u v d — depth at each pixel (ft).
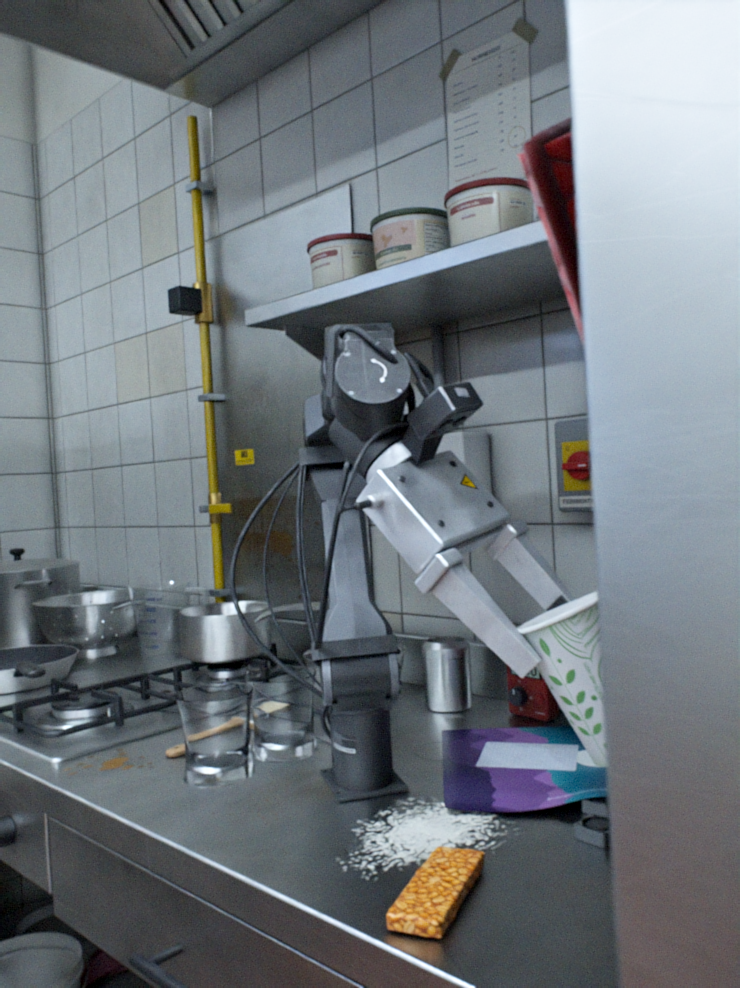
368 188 4.544
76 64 6.775
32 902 7.081
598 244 0.802
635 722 0.798
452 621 4.276
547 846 2.392
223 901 2.377
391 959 1.911
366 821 2.642
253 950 2.320
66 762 3.411
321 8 4.426
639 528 0.786
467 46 4.039
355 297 3.486
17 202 7.194
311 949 2.111
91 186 6.678
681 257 0.746
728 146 0.713
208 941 2.477
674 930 0.781
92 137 6.631
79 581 6.504
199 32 4.930
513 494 3.974
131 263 6.304
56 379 7.275
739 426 0.717
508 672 3.720
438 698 3.822
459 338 4.158
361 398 2.003
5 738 3.744
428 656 3.847
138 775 3.202
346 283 3.480
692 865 0.765
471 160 4.046
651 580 0.780
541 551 3.882
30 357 7.226
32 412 7.223
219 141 5.464
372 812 2.712
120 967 5.926
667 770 0.778
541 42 3.753
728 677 0.734
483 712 3.793
